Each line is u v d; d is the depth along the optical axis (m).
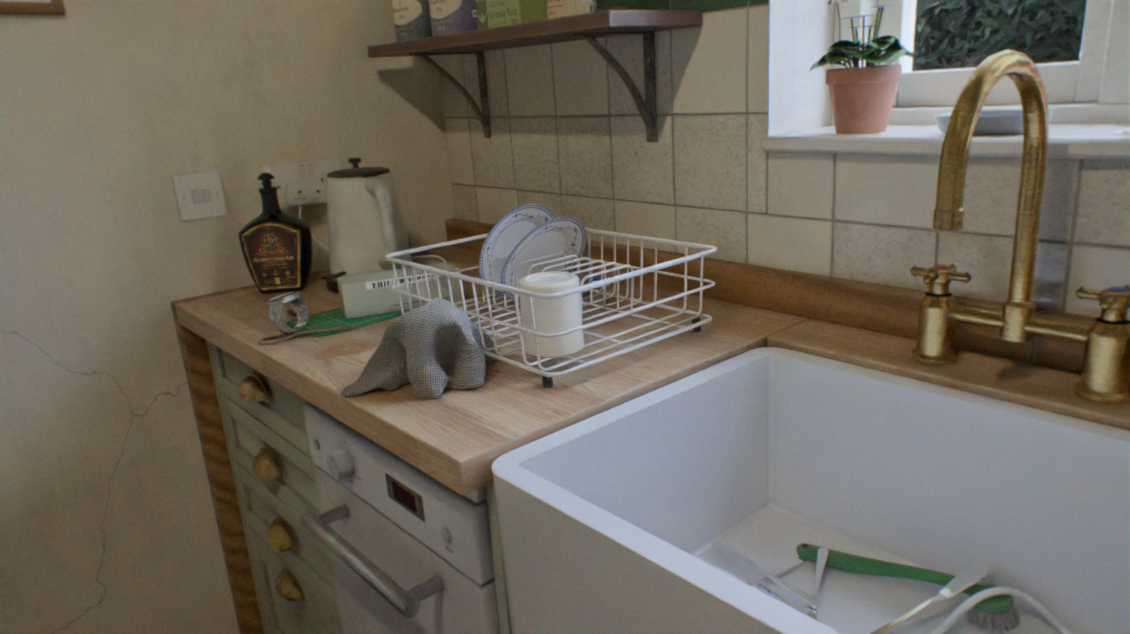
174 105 1.483
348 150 1.717
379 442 0.943
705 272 1.320
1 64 1.311
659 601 0.644
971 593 0.881
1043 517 0.859
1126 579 0.812
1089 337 0.850
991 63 0.746
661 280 1.401
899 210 1.076
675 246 1.400
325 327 1.267
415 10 1.566
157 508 1.589
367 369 1.017
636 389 0.963
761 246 1.259
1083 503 0.826
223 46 1.520
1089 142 0.878
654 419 0.946
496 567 0.880
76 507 1.495
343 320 1.323
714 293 1.316
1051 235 0.945
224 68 1.528
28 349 1.401
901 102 1.260
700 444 1.012
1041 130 0.841
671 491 0.989
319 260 1.717
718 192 1.298
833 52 1.110
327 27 1.642
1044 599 0.878
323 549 1.316
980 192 0.993
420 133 1.822
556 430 0.886
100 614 1.556
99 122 1.411
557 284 0.996
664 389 0.980
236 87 1.547
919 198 1.052
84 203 1.417
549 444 0.852
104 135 1.419
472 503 0.872
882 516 1.007
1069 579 0.853
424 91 1.811
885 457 0.985
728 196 1.285
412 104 1.797
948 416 0.912
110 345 1.483
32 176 1.362
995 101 1.158
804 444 1.073
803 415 1.064
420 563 1.003
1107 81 1.014
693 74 1.281
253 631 1.737
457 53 1.638
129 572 1.576
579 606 0.737
